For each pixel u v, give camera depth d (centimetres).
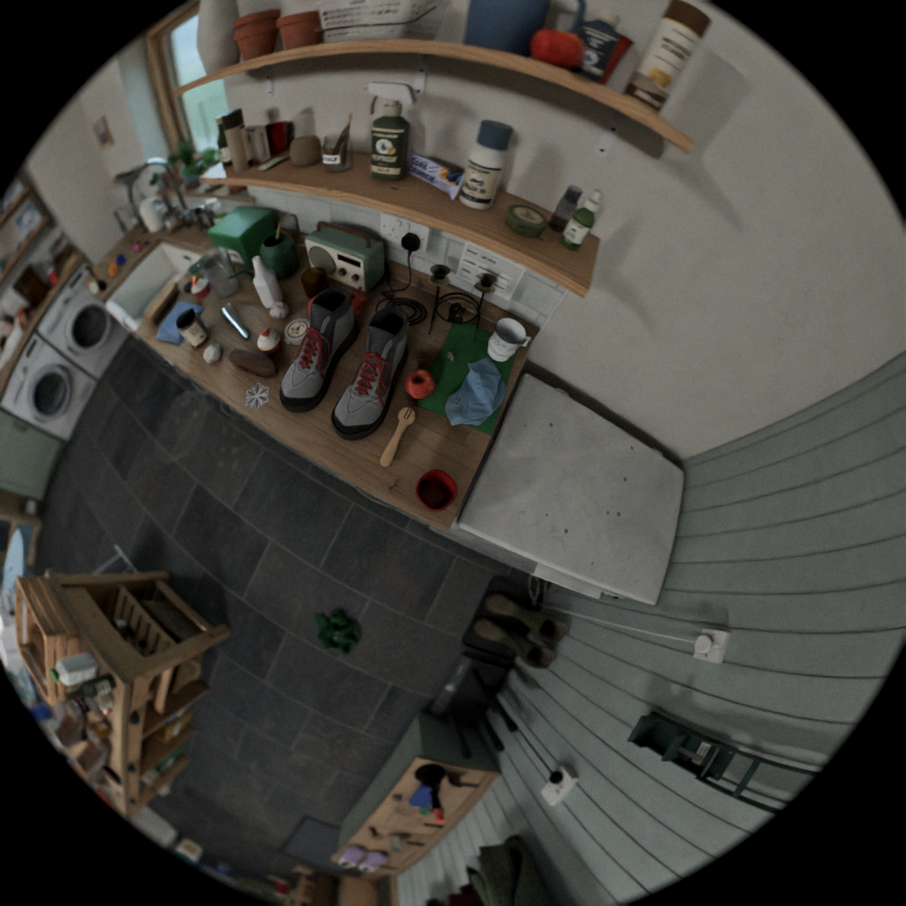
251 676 105.8
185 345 68.9
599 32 10.0
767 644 30.2
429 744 86.1
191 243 82.7
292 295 79.9
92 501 108.9
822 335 28.9
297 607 126.2
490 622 135.1
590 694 74.1
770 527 46.9
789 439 49.0
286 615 123.4
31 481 70.6
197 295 72.7
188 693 78.9
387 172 44.0
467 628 136.4
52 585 31.0
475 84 30.0
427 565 145.1
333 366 72.7
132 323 71.3
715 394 65.4
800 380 41.1
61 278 62.4
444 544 150.0
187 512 128.3
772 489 50.8
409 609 136.1
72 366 101.0
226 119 28.9
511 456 79.7
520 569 142.2
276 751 88.6
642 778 31.1
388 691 118.4
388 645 127.8
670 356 65.8
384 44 15.6
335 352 71.9
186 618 101.6
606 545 75.7
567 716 74.6
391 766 87.6
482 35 14.8
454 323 80.3
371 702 114.4
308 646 120.0
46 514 86.3
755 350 46.6
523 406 85.2
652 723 43.1
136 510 118.9
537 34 12.0
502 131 30.5
